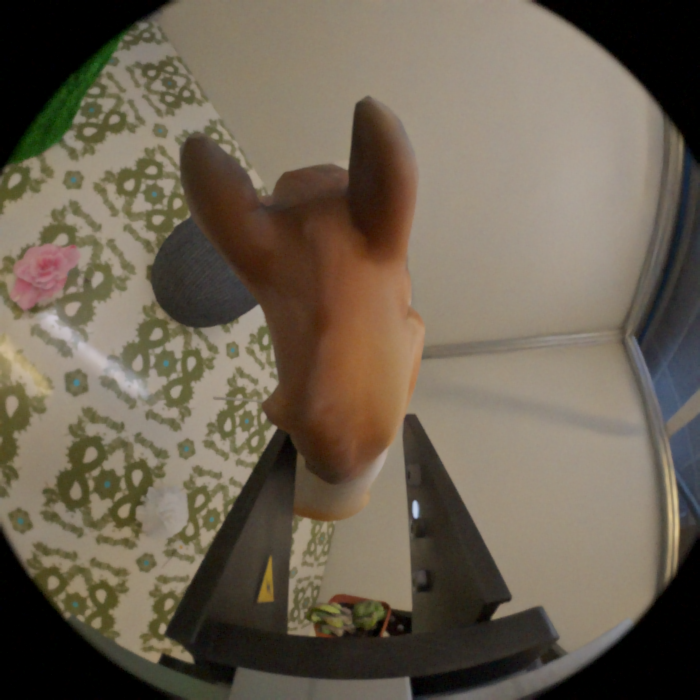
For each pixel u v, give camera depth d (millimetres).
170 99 285
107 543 198
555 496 466
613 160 285
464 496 565
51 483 161
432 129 365
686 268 709
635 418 454
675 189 233
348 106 359
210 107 363
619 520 355
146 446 278
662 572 211
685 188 483
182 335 346
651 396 439
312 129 402
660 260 356
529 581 382
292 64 303
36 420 161
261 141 430
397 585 491
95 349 233
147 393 290
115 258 255
